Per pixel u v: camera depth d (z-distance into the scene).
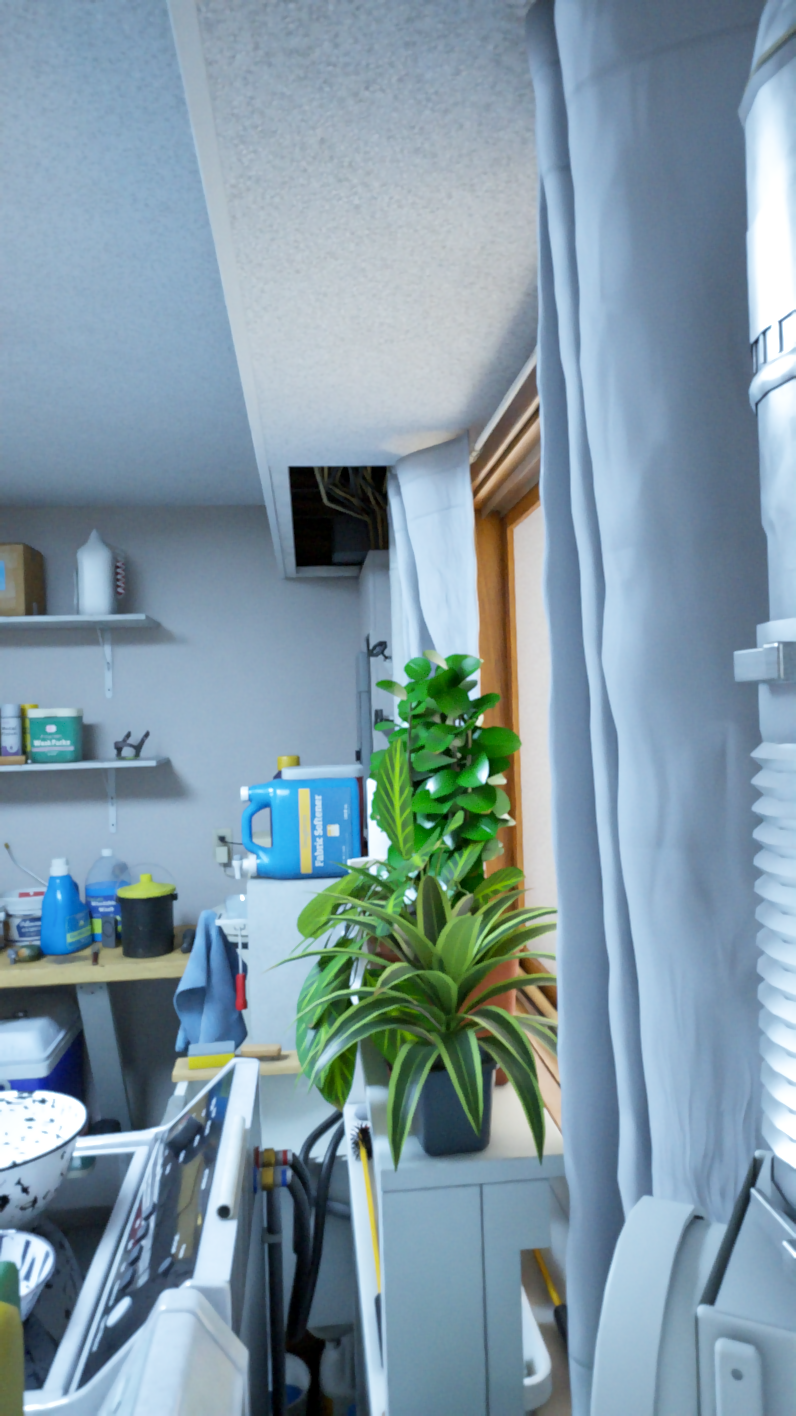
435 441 1.764
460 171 0.878
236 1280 1.145
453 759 1.217
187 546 3.487
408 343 1.288
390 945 0.920
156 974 2.956
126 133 1.255
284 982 2.402
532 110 0.791
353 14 0.676
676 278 0.520
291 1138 2.327
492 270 1.080
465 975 0.867
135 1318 1.081
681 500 0.522
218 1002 2.426
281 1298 1.669
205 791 3.487
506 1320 0.859
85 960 3.006
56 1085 3.035
